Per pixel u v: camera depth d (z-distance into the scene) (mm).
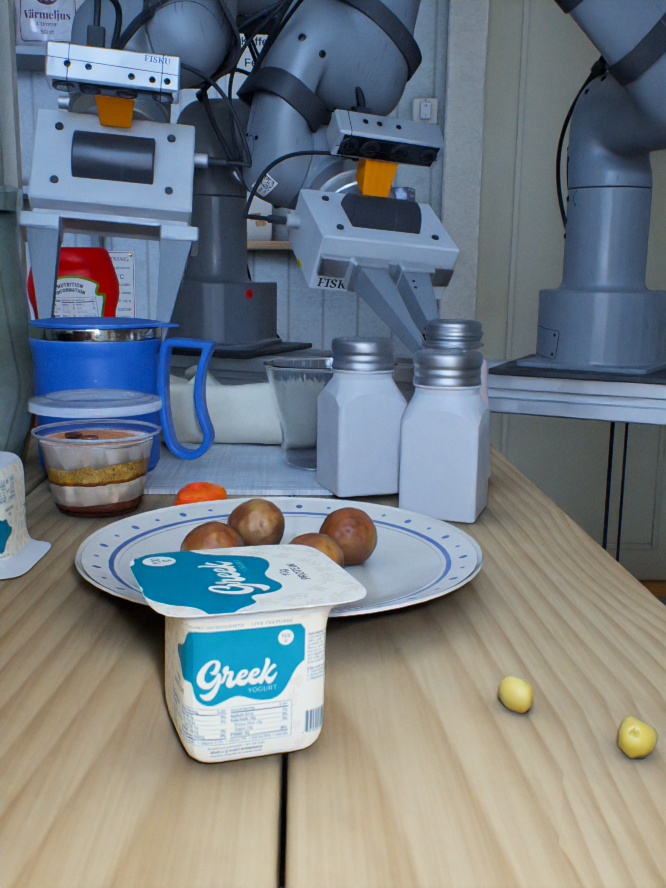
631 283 938
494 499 608
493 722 311
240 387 731
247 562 305
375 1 809
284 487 619
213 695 272
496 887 229
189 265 1126
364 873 234
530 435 2842
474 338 625
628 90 824
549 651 369
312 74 799
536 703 325
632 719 292
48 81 666
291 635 276
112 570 410
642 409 905
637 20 784
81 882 229
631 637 385
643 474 2877
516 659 361
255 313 1135
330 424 597
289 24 802
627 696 332
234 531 417
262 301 1147
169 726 306
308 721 283
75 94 729
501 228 2728
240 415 731
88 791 268
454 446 543
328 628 389
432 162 774
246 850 242
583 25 792
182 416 741
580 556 491
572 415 933
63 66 660
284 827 497
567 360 942
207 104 831
